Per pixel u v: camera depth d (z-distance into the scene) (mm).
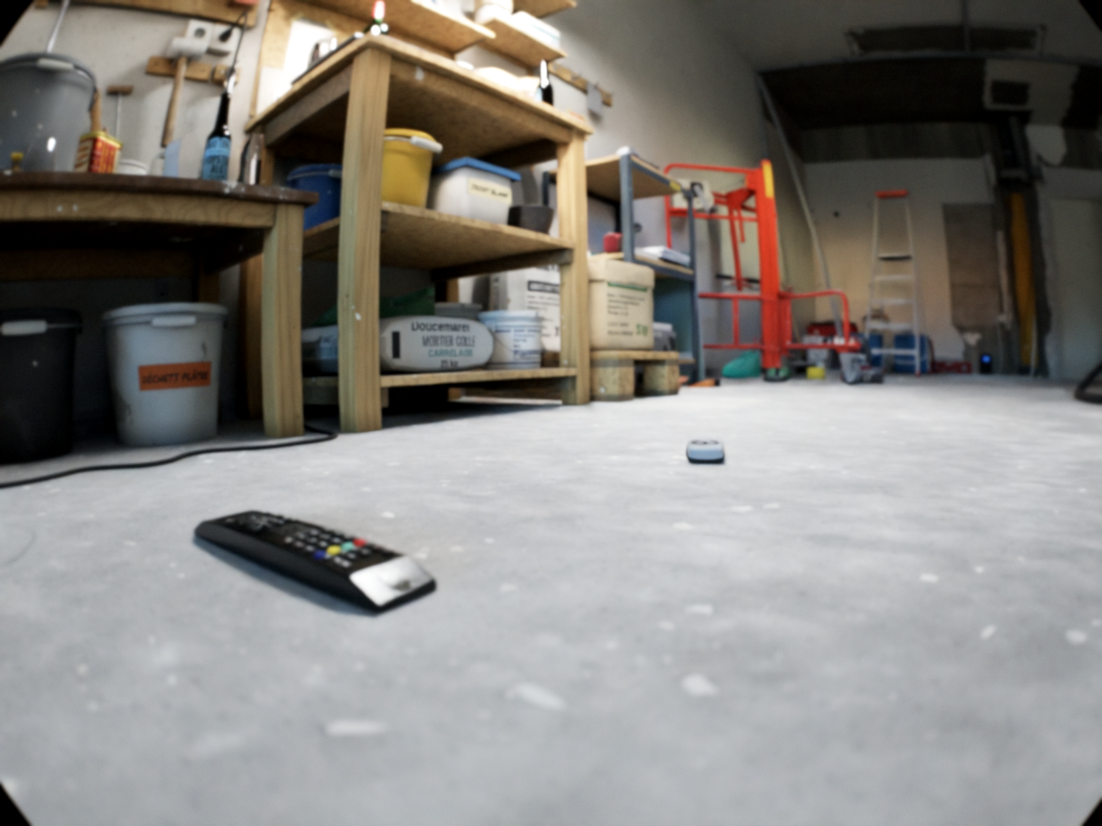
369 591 293
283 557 328
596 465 721
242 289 1349
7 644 176
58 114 678
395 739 180
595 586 333
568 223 1589
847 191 6032
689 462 718
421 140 1156
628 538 424
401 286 1834
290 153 1407
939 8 2966
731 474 643
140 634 228
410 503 535
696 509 499
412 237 1355
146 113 1074
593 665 239
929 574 301
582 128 1553
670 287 2734
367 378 1075
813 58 4364
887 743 156
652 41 3148
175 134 1158
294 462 750
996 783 115
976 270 5207
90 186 644
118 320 842
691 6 3674
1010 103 4116
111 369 873
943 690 179
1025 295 4645
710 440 771
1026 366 4744
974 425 1001
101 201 677
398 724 190
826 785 142
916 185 5501
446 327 1296
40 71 596
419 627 276
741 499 527
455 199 1320
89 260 992
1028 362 4716
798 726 178
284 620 271
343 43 1067
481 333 1388
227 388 1378
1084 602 211
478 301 2118
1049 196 4459
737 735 179
